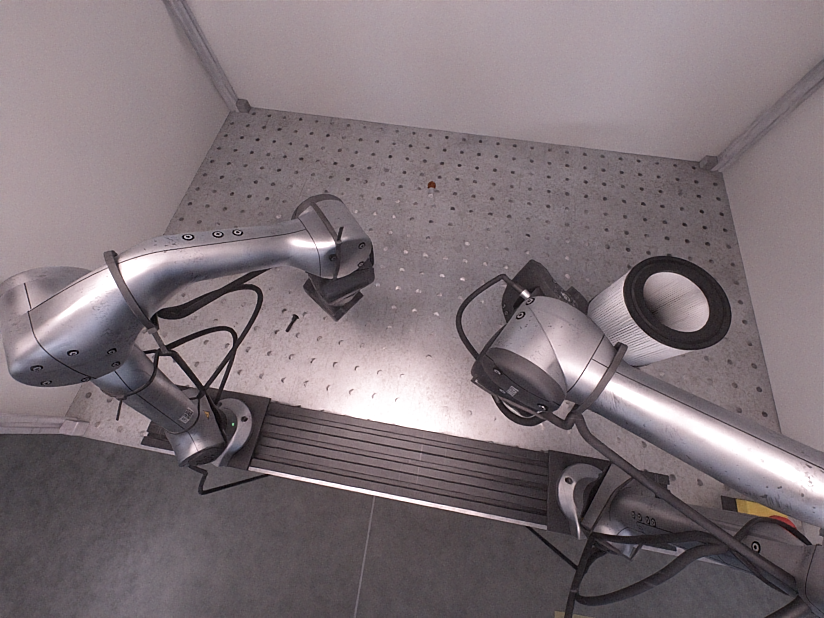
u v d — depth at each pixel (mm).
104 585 1255
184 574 1267
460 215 866
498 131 952
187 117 864
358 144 962
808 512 157
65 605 1233
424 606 1227
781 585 221
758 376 706
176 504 1355
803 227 683
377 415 679
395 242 836
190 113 871
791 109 740
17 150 543
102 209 690
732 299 773
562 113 870
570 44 723
